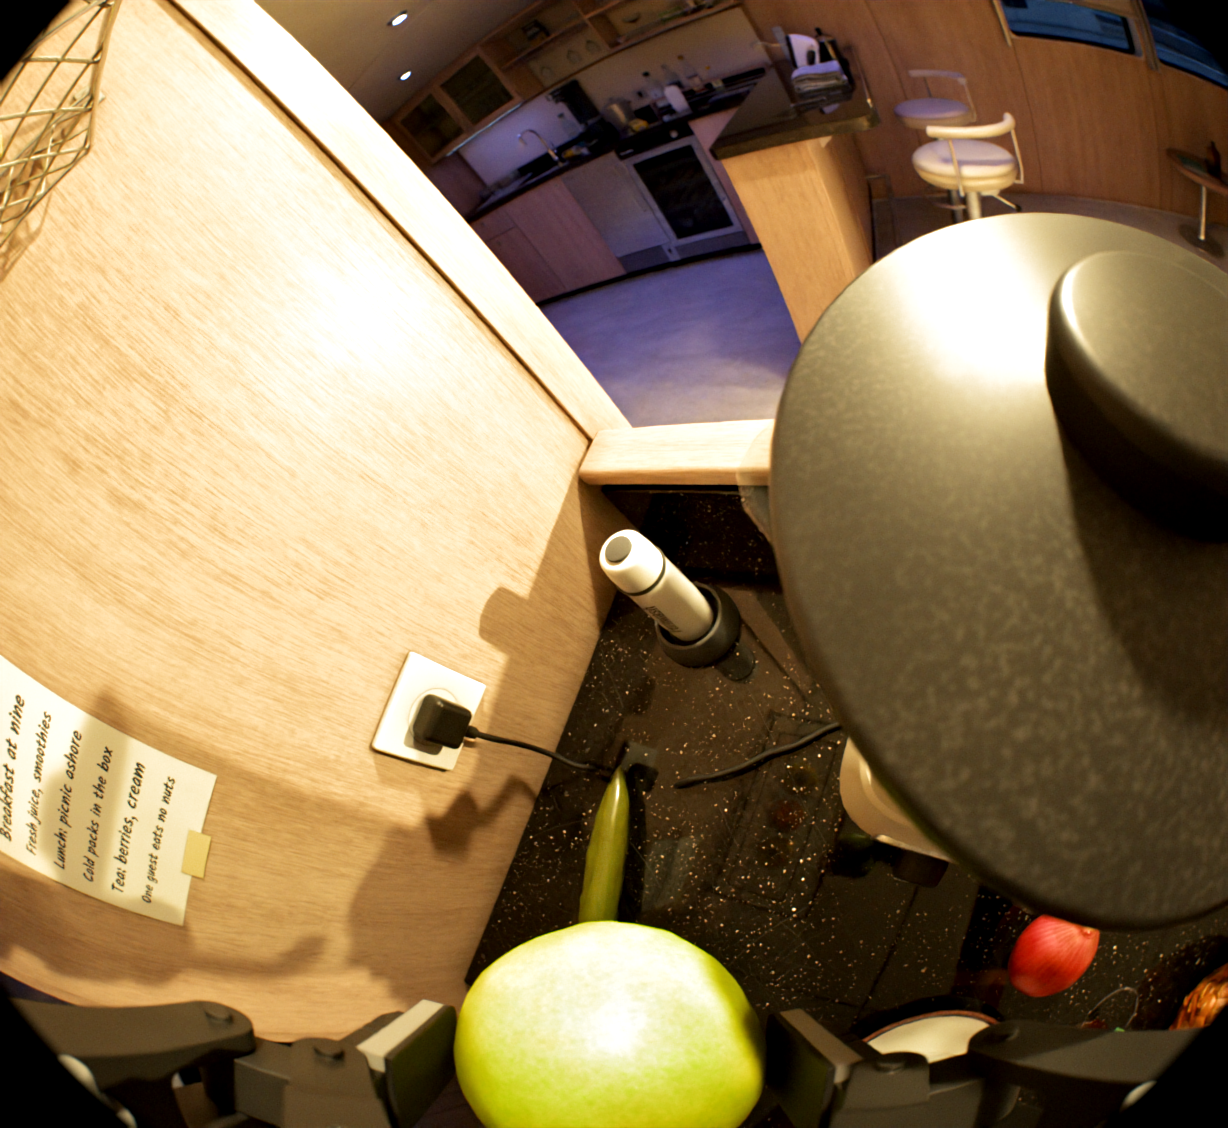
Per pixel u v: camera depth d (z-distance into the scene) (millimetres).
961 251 75
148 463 194
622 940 80
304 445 282
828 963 258
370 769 326
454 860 387
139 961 121
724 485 449
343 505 310
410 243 323
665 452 446
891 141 1801
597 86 2083
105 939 105
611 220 2523
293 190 234
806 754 368
